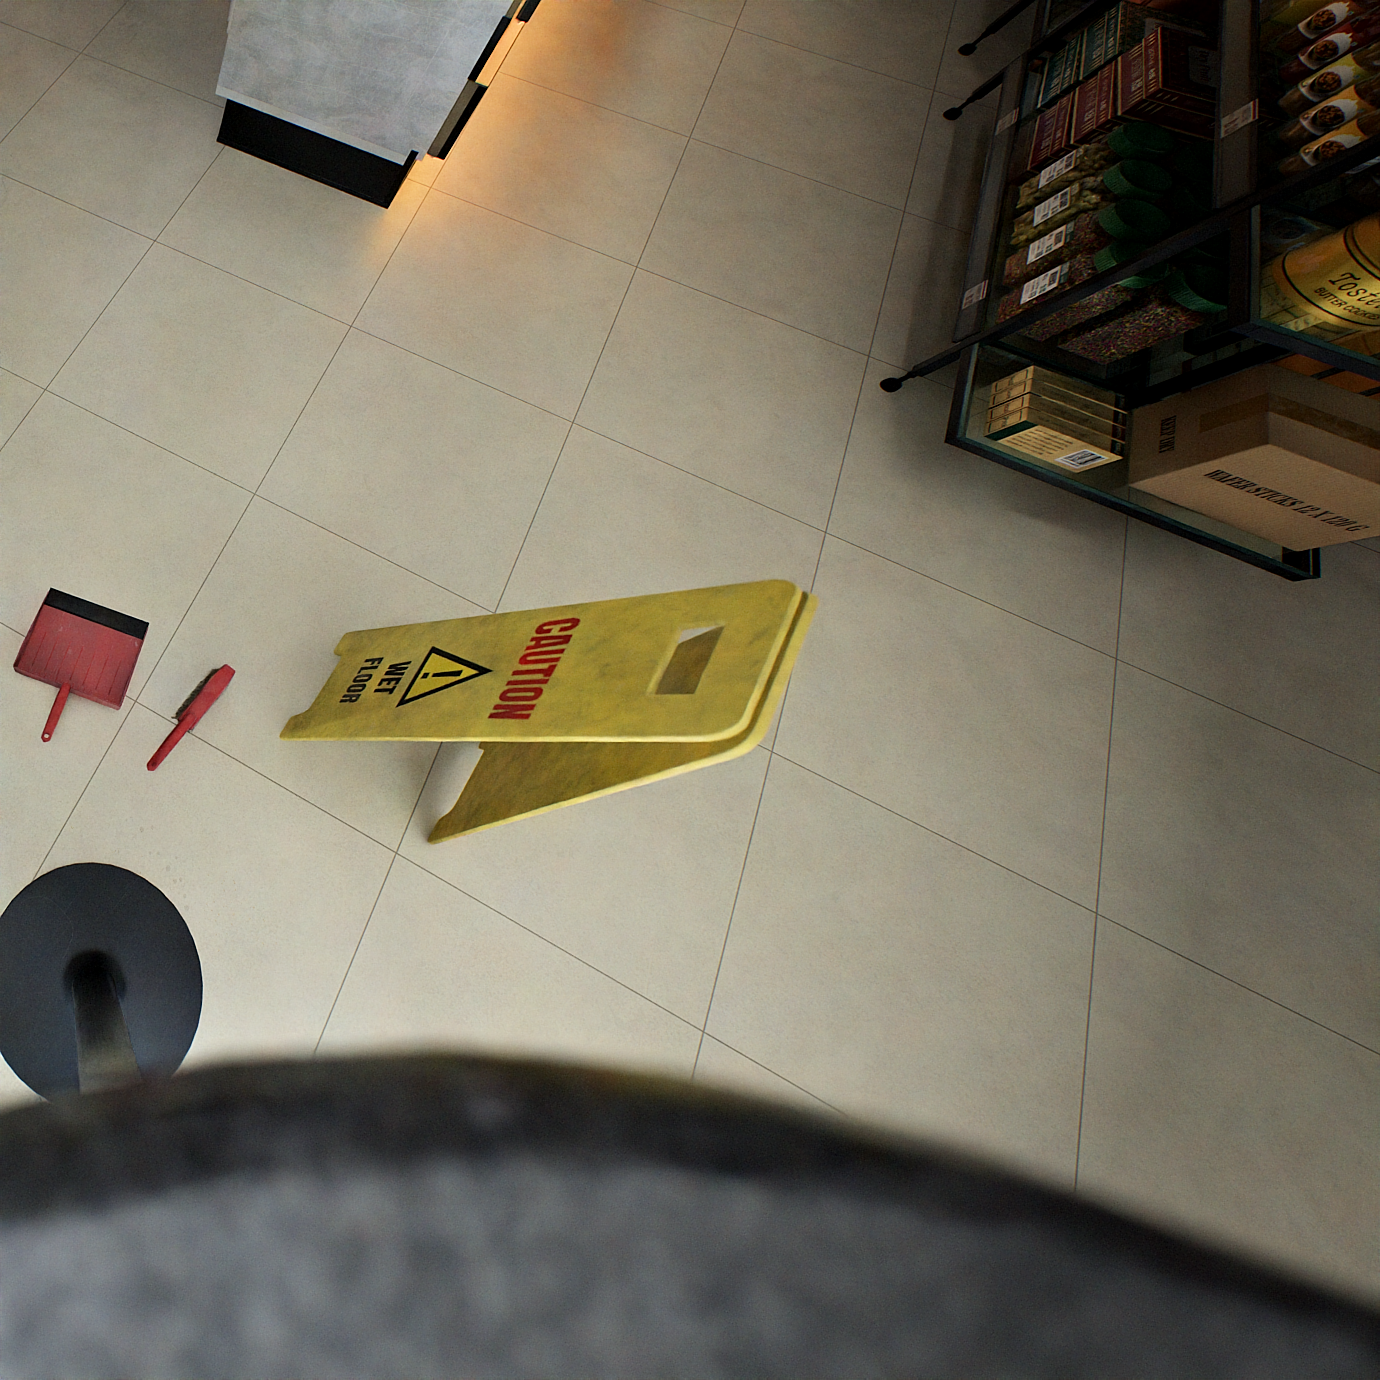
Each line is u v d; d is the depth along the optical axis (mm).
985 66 1604
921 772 1047
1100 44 1291
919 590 1150
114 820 1034
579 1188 67
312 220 1455
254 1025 938
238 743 1072
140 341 1347
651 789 1042
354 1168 68
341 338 1345
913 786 1040
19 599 1160
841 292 1374
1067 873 996
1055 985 946
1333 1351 63
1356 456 925
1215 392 1018
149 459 1253
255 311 1371
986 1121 893
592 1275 65
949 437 1111
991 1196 69
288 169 1504
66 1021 925
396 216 1456
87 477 1241
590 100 1576
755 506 1208
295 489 1229
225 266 1412
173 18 1693
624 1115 73
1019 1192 70
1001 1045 922
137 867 1010
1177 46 1166
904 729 1070
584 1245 66
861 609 1140
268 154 1500
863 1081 909
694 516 1202
